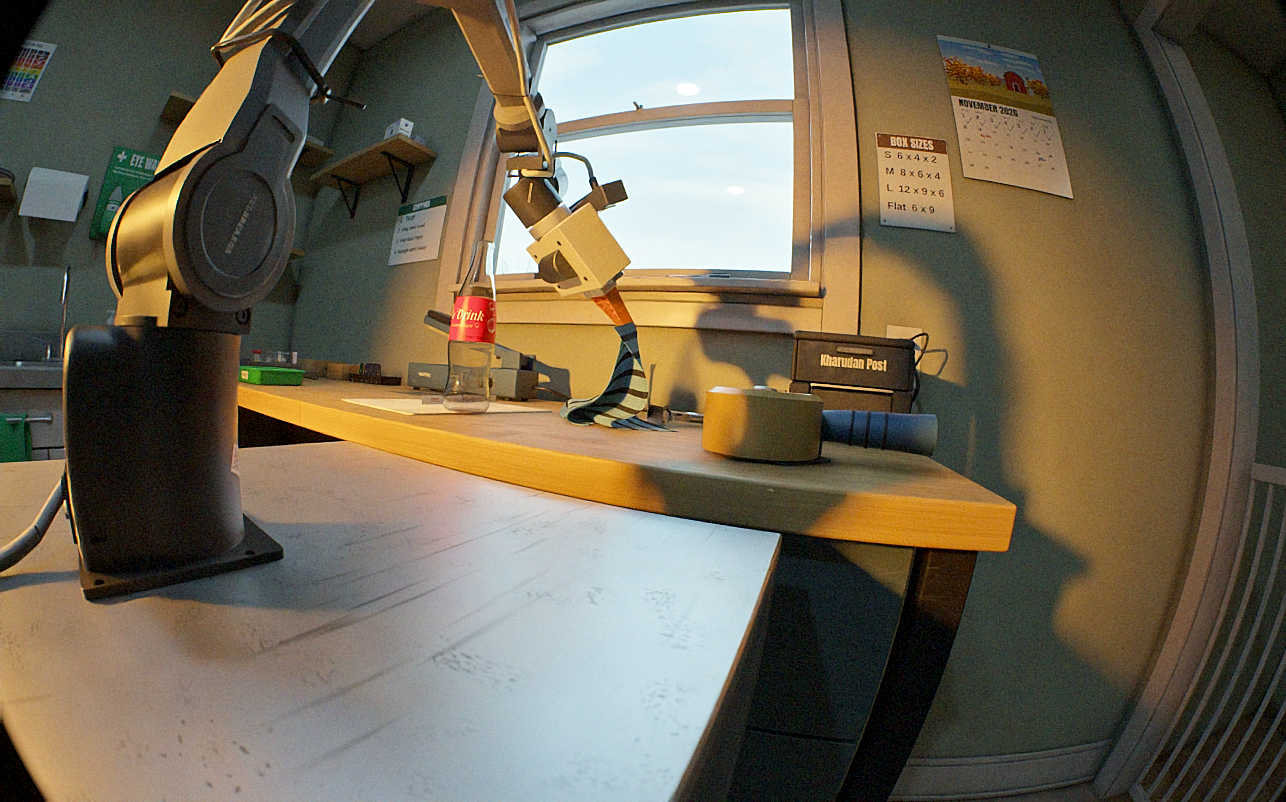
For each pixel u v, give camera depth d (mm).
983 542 238
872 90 801
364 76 1401
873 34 787
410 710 80
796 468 346
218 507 111
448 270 1138
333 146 1434
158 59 508
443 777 62
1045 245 694
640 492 312
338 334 1342
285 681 71
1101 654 618
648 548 218
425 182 1206
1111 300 640
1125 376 632
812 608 298
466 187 1125
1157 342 594
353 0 126
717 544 232
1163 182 545
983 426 753
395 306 1232
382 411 461
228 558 109
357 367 1123
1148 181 566
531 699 95
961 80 724
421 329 1191
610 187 492
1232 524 407
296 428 1456
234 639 76
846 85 805
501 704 91
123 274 82
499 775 67
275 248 124
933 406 788
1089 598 648
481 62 336
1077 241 664
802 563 301
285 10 98
